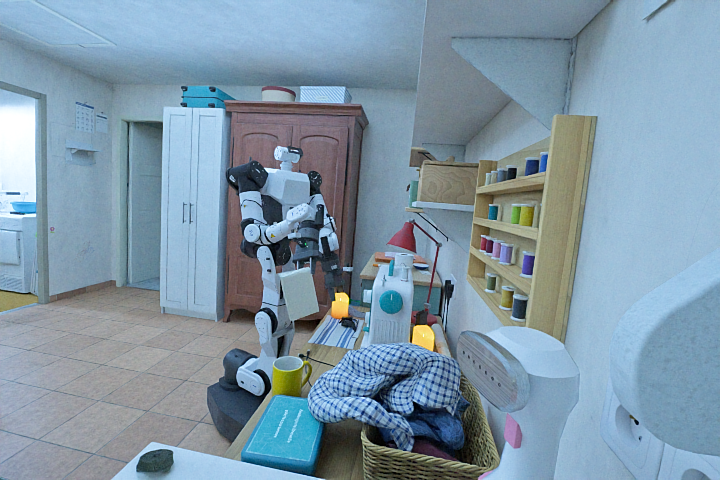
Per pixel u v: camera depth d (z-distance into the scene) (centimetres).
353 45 239.6
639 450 30.0
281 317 164.4
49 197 317.1
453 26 51.6
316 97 293.9
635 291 33.9
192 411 183.8
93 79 350.0
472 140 133.3
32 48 283.1
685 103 29.5
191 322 307.1
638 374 18.7
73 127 333.9
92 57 296.3
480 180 91.2
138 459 46.7
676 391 18.4
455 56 61.9
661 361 18.4
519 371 28.5
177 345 259.9
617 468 33.8
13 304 311.7
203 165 300.5
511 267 65.3
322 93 292.6
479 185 91.3
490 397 30.7
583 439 40.3
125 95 372.2
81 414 173.1
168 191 308.4
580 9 44.4
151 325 293.1
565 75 52.7
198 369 227.7
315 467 61.3
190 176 302.9
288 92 303.2
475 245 92.9
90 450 150.1
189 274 311.7
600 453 36.8
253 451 58.9
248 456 57.8
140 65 309.3
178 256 312.8
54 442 152.6
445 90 80.5
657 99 33.1
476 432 67.7
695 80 28.6
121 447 153.7
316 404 67.3
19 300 323.1
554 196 45.6
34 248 333.3
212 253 305.9
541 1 43.5
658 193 32.0
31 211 368.5
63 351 235.4
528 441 33.2
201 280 311.1
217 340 274.5
